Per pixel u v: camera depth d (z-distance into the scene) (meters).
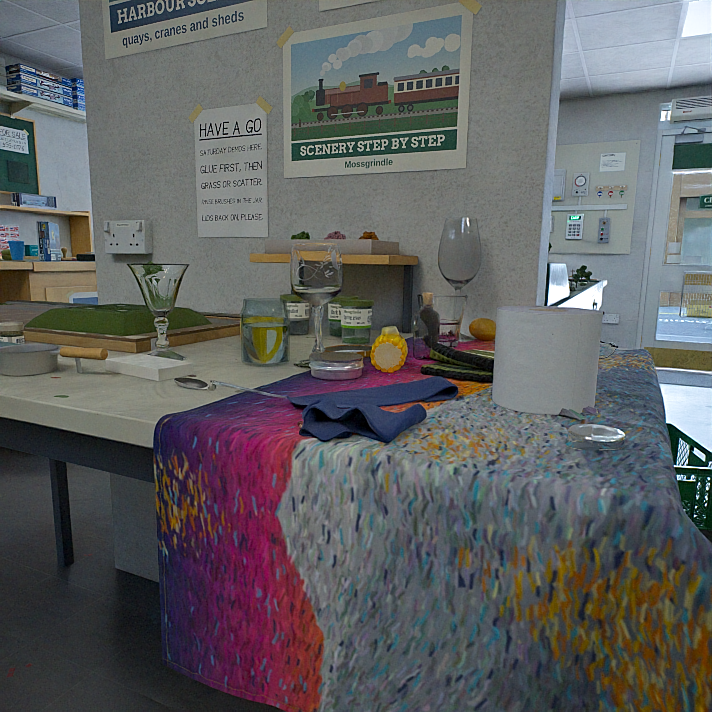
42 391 0.630
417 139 1.133
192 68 1.343
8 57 4.232
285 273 1.317
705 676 0.331
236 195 1.341
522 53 1.028
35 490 2.311
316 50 1.198
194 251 1.423
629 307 5.174
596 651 0.378
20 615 1.509
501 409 0.579
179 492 0.512
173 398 0.608
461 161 1.103
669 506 0.349
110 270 1.560
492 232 1.099
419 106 1.122
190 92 1.355
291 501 0.459
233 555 0.495
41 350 0.768
